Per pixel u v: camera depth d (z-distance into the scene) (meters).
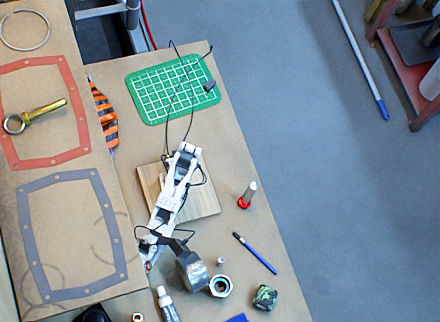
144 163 1.759
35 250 1.247
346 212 2.778
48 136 1.342
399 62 2.984
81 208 1.293
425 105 2.914
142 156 1.766
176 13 3.042
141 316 1.534
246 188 1.775
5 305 1.042
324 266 2.670
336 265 2.679
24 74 1.388
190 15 3.049
